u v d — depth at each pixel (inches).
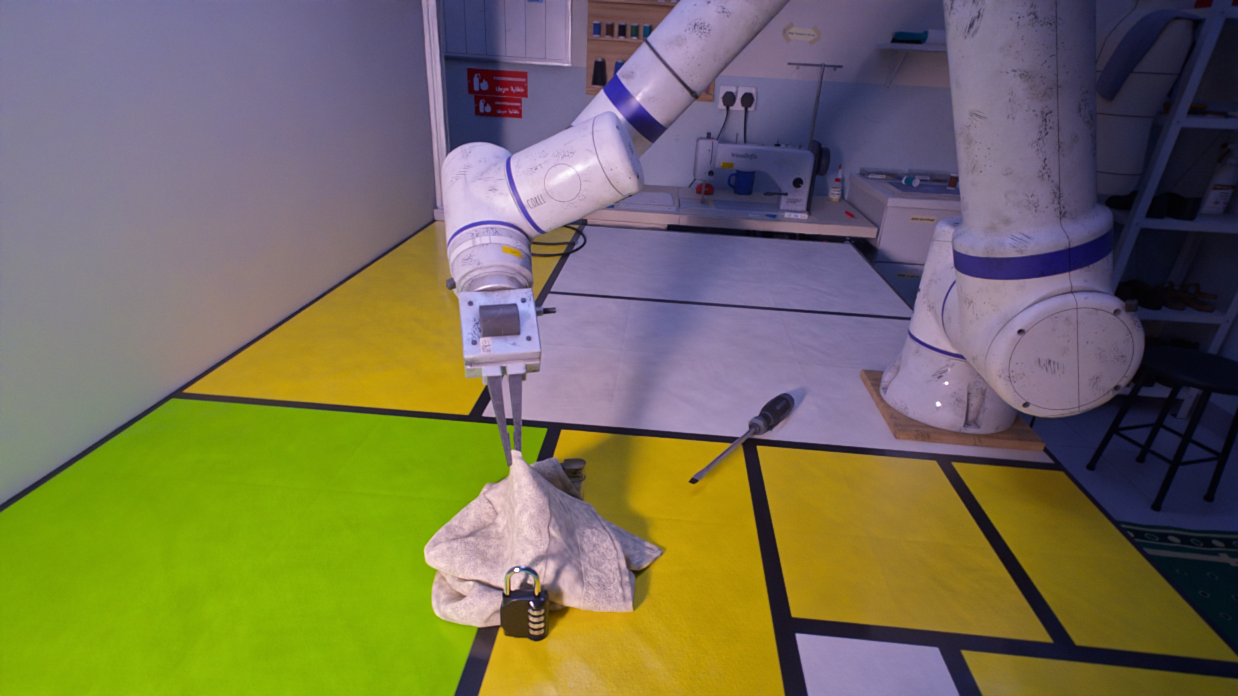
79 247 31.99
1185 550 77.78
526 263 30.17
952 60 27.65
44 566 26.09
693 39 31.68
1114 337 28.46
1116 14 97.57
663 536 29.51
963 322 32.32
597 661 23.29
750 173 104.48
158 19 35.79
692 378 44.24
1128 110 86.79
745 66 103.13
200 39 38.95
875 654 24.26
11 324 29.01
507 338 28.16
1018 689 23.28
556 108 107.36
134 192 34.97
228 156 42.06
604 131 28.87
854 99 104.23
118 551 27.00
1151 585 28.50
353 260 59.90
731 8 30.99
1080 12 24.77
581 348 47.73
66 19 30.56
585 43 103.09
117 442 33.94
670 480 33.44
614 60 103.36
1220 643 25.80
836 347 50.49
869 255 96.00
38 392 30.49
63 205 31.01
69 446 32.31
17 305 29.21
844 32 100.41
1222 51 98.85
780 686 22.79
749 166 93.73
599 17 100.97
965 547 30.01
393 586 25.98
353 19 56.74
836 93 104.01
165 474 31.73
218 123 40.94
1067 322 28.38
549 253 69.57
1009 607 26.81
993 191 28.15
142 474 31.65
